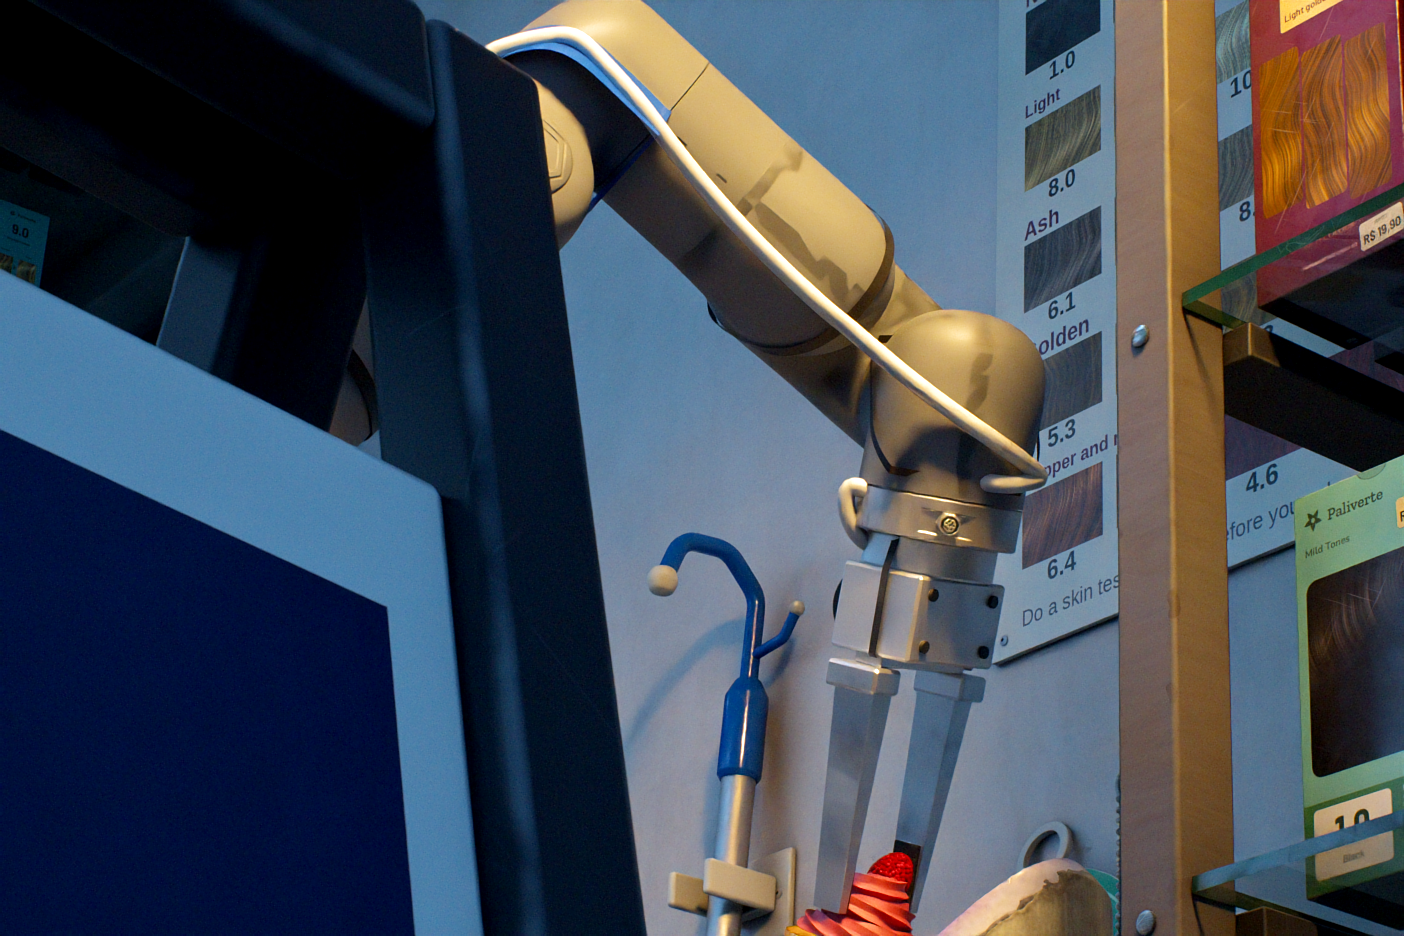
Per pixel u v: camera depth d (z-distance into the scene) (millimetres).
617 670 2380
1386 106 1247
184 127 440
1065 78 2151
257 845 344
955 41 2276
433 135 431
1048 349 2079
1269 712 1829
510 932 367
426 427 410
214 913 335
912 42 2318
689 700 2294
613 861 383
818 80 2402
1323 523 1230
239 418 377
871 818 2089
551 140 1427
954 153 2236
